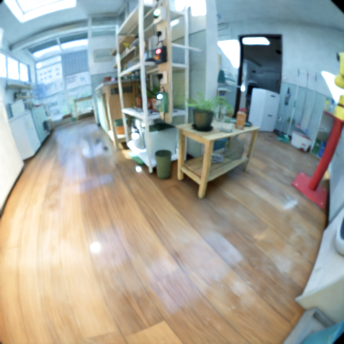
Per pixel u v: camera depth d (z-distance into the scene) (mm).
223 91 3003
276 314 264
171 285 495
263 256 549
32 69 2186
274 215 764
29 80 2215
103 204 919
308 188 920
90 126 2917
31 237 600
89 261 566
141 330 309
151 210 880
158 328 321
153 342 262
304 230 602
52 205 876
